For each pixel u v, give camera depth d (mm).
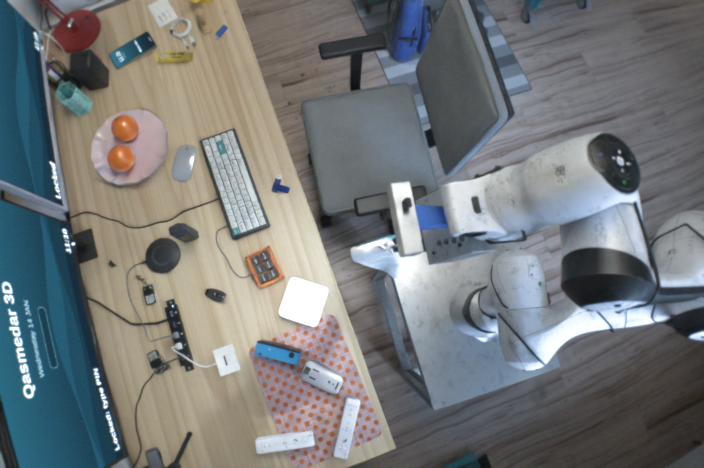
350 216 1941
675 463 1567
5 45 855
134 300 1121
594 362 1805
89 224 1166
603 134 409
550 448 1723
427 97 1412
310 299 1106
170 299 1123
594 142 403
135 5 1333
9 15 899
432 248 607
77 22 1294
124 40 1302
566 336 802
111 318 1109
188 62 1284
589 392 1776
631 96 2106
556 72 2126
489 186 498
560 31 2186
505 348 845
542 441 1730
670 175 2010
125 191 1189
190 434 1037
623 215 446
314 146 1529
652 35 2200
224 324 1110
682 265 514
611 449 1720
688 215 560
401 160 1510
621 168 397
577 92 2103
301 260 1151
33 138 882
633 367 1800
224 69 1279
